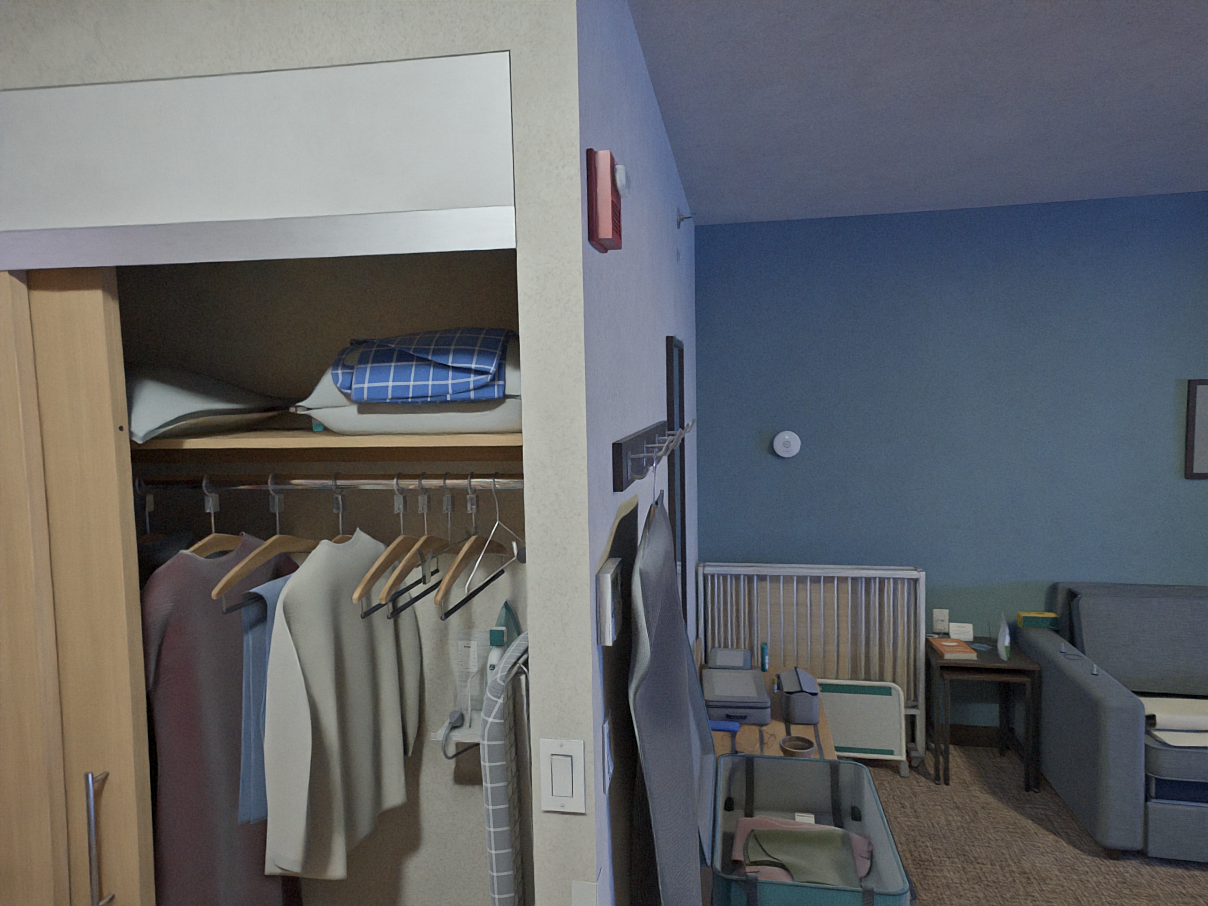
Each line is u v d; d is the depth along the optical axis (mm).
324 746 1573
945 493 3945
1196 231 3671
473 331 1557
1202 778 2996
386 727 1844
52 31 1315
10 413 1398
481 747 1428
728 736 2855
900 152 2857
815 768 2394
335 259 1954
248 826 1829
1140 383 3760
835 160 2931
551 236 1204
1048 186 3448
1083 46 2009
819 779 2394
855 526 4032
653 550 1386
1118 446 3797
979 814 3401
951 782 3665
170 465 2079
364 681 1727
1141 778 3013
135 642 1468
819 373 3999
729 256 4026
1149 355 3744
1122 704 2999
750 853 2135
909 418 3944
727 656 3581
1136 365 3756
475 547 1639
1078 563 3870
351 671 1687
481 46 1198
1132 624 3509
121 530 1435
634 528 1754
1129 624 3511
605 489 1388
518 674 1556
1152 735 3097
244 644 1649
